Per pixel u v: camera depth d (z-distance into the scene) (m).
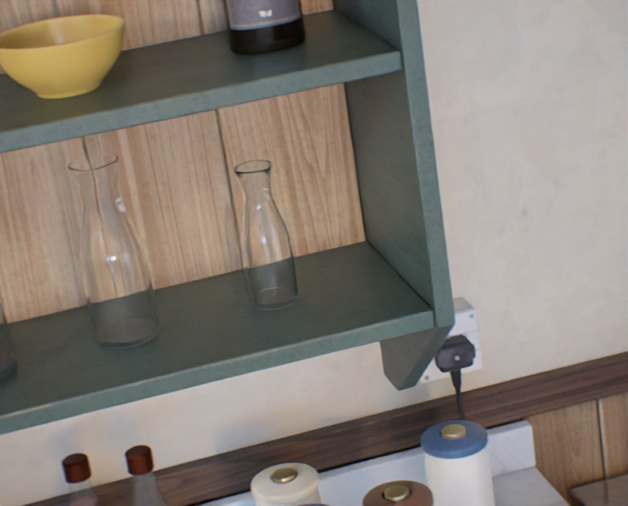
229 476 1.986
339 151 1.899
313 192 1.906
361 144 1.863
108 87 1.638
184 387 1.663
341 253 1.912
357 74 1.607
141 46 1.798
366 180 1.879
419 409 2.029
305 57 1.640
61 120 1.543
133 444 1.961
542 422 2.106
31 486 1.942
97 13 1.774
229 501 1.979
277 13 1.662
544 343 2.069
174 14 1.796
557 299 2.054
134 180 1.844
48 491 1.950
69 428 1.932
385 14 1.640
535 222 2.011
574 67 1.959
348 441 2.015
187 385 1.663
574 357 2.087
